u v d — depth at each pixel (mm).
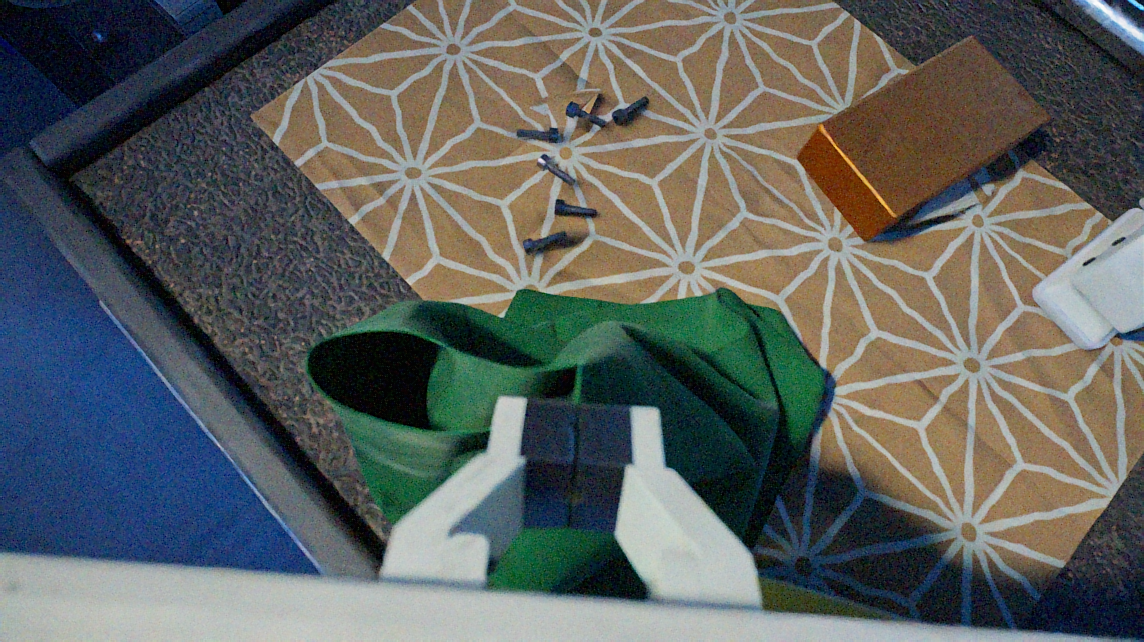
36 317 1179
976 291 284
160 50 779
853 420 264
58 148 270
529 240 271
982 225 292
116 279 255
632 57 310
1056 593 250
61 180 276
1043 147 309
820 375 254
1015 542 253
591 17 316
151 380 1157
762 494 247
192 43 288
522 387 161
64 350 1165
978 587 247
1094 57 327
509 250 278
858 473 258
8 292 1190
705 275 279
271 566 1079
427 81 300
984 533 253
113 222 273
